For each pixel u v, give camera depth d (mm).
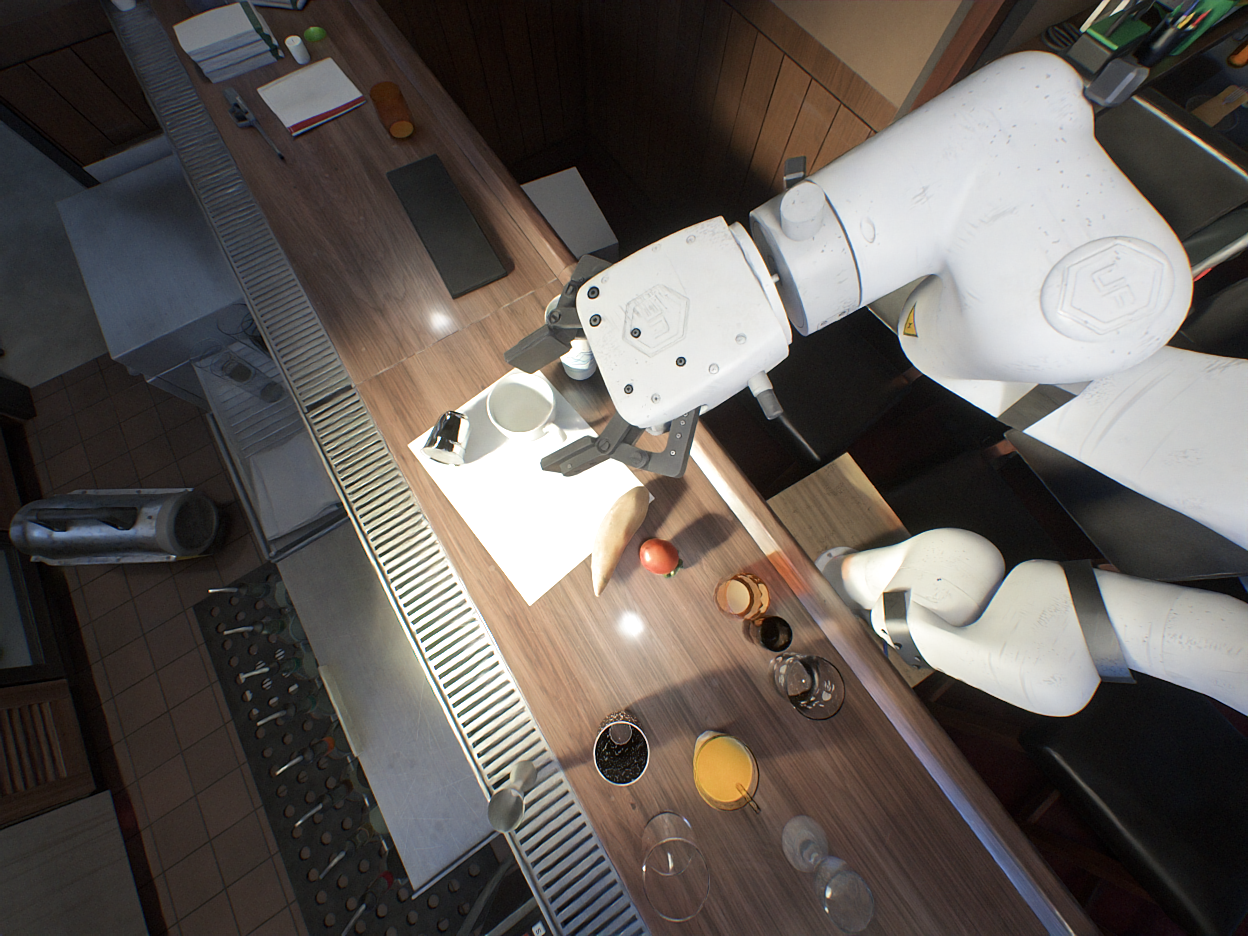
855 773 648
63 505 1494
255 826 1515
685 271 244
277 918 1440
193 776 1558
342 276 910
